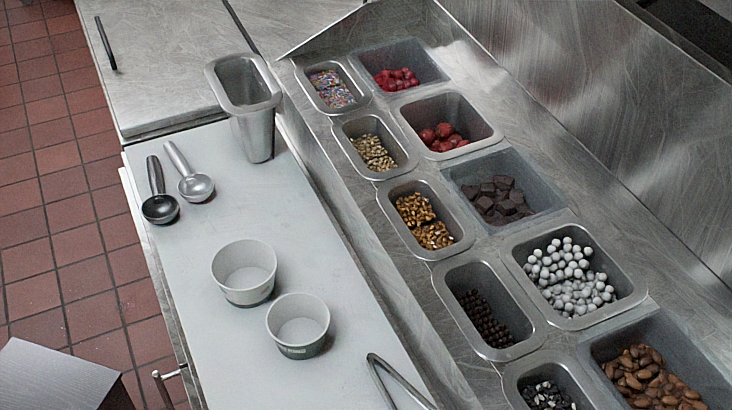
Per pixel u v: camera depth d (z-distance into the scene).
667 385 0.885
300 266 1.092
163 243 1.123
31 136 2.688
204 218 1.162
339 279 1.074
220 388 0.944
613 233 1.004
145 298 2.157
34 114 2.779
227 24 1.541
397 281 0.969
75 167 2.567
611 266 0.972
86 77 2.955
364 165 1.096
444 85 1.250
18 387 1.560
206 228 1.146
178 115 1.321
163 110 1.328
